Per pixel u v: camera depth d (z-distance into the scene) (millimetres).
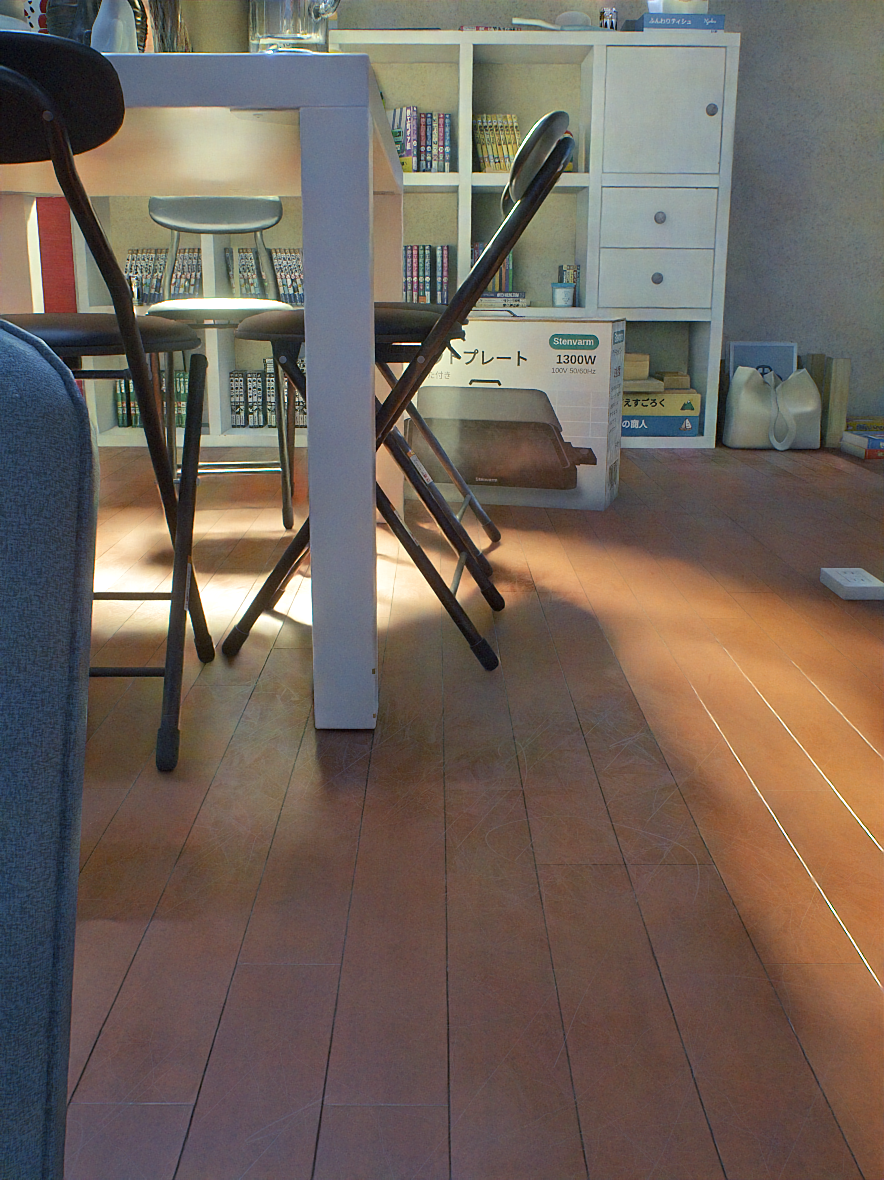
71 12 1240
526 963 851
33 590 473
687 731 1293
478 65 3505
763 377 3645
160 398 2404
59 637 486
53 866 481
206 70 1111
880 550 2176
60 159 984
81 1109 697
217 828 1059
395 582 1929
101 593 1427
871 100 3547
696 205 3334
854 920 909
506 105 3535
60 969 481
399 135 3342
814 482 2919
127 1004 799
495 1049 754
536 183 1377
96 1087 716
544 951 866
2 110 979
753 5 3476
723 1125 686
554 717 1334
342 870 985
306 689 1422
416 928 896
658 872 983
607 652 1569
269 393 3646
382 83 3517
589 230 3349
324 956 858
